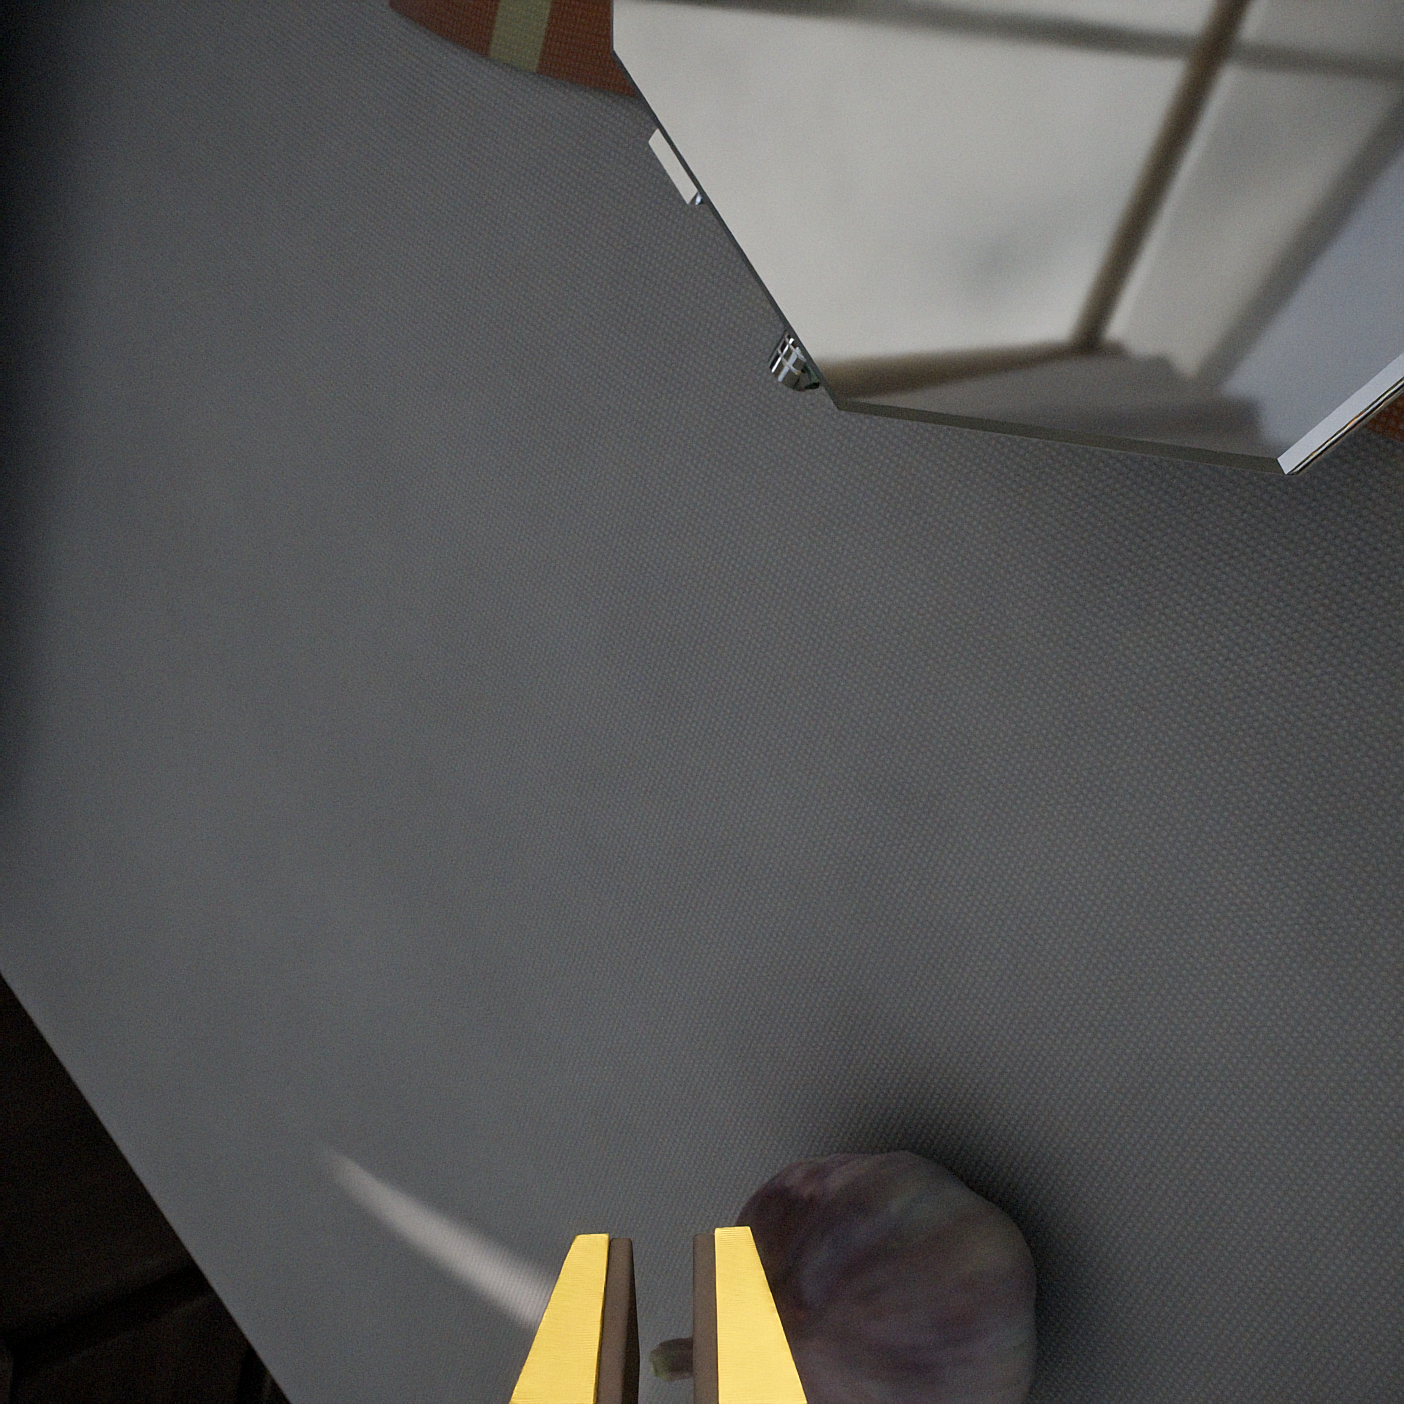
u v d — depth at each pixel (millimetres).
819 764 313
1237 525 246
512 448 358
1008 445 271
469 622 380
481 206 349
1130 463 256
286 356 411
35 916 597
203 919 504
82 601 519
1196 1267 277
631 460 333
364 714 419
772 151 207
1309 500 237
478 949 404
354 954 445
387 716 411
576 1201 396
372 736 418
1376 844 241
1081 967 281
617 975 368
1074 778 274
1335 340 163
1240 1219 269
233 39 400
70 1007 591
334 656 423
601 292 329
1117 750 268
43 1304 809
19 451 529
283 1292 516
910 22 190
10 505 542
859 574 298
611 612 346
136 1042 557
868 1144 324
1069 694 272
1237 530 246
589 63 316
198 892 503
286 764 451
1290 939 253
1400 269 157
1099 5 173
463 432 368
